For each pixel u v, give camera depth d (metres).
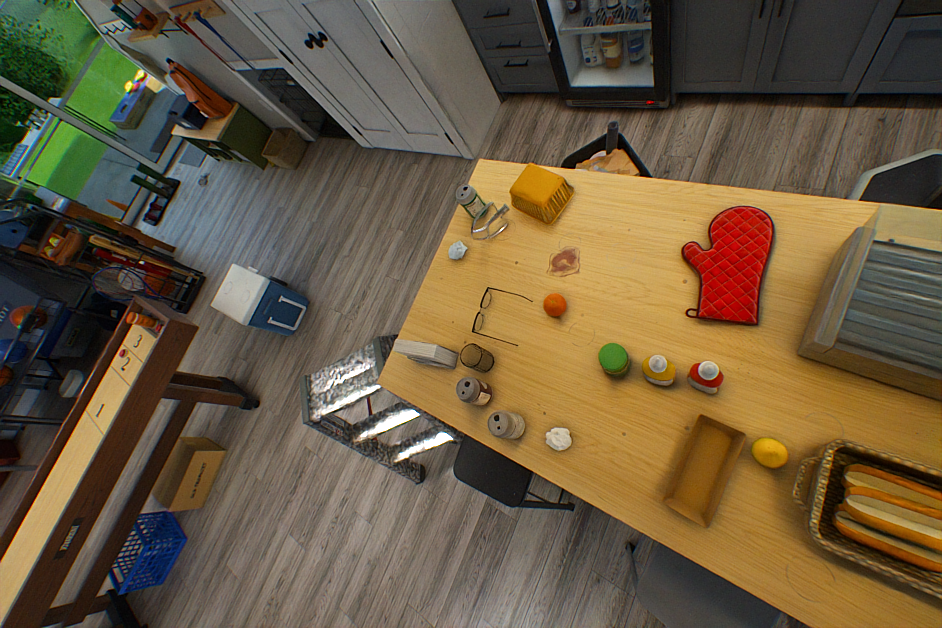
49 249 3.128
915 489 0.665
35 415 4.258
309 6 1.933
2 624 1.938
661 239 1.029
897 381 0.715
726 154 1.938
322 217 3.170
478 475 1.309
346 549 2.160
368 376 1.503
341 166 3.274
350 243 2.928
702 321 0.927
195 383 2.715
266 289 2.597
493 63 2.390
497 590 1.773
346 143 3.345
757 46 1.670
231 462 2.752
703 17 1.660
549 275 1.135
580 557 1.675
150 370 2.146
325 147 3.462
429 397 1.180
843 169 1.702
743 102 1.982
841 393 0.781
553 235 1.170
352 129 2.998
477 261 1.259
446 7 2.080
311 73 2.501
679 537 0.820
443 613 1.842
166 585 2.655
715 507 0.773
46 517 2.121
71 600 3.034
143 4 2.582
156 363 2.160
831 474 0.747
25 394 4.294
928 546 0.623
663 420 0.899
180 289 3.583
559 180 1.124
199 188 4.257
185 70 3.139
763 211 0.928
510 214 1.260
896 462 0.666
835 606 0.696
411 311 1.311
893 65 1.535
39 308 2.936
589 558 1.660
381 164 3.058
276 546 2.367
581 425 0.971
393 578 1.997
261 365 2.932
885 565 0.659
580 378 1.007
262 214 3.563
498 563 1.807
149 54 3.310
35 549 2.071
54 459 2.300
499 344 1.135
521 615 1.702
